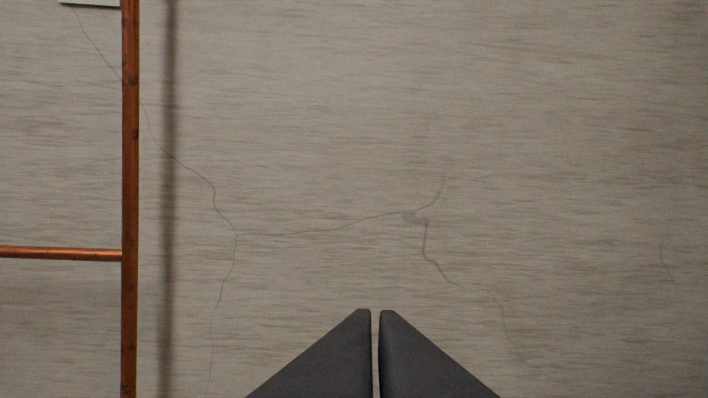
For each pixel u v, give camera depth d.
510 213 0.665
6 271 0.648
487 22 0.641
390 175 0.655
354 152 0.650
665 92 0.658
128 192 0.562
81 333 0.659
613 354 0.687
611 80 0.654
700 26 0.652
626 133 0.661
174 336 0.664
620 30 0.648
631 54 0.652
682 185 0.670
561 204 0.666
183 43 0.631
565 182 0.664
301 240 0.658
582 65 0.651
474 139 0.654
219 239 0.654
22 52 0.625
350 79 0.642
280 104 0.641
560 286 0.676
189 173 0.645
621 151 0.663
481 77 0.647
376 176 0.654
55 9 0.622
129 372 0.581
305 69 0.639
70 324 0.657
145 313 0.659
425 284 0.669
